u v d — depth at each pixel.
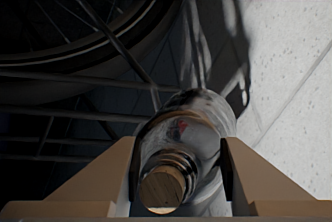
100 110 1.580
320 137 0.660
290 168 0.709
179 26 1.101
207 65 0.965
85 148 1.695
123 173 0.168
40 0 1.504
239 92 0.851
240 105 0.844
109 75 0.811
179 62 1.082
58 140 0.818
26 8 1.515
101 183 0.159
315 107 0.674
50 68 0.762
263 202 0.137
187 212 0.978
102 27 0.759
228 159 0.193
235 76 0.868
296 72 0.718
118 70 0.822
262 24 0.809
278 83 0.754
